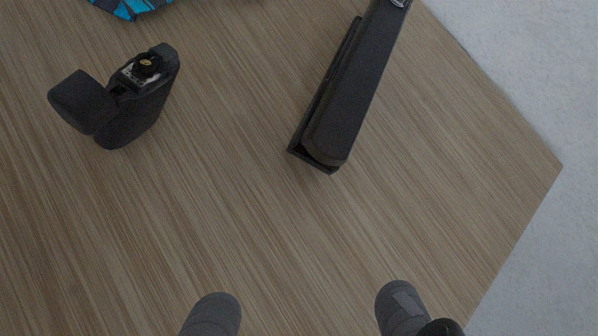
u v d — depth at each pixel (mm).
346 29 395
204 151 244
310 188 267
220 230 222
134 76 195
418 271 271
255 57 311
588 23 426
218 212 227
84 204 196
